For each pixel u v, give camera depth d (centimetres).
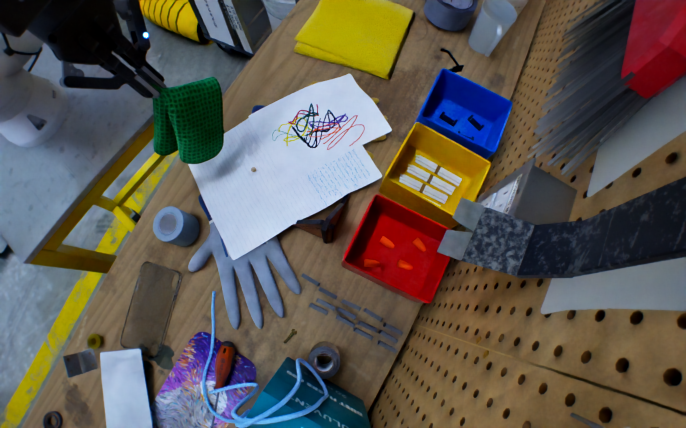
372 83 60.3
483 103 55.3
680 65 13.9
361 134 56.1
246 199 52.0
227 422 45.8
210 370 47.7
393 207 48.6
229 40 140.3
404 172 55.8
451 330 37.0
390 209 50.1
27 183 52.9
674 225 10.0
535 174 25.3
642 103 16.4
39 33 25.3
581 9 43.1
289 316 50.2
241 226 51.8
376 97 59.5
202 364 47.8
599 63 18.8
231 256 50.3
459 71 61.1
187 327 49.4
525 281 27.0
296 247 52.8
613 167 21.3
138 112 56.5
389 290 51.4
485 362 26.1
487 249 21.6
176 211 48.3
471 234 22.5
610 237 13.6
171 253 52.2
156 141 43.9
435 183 55.5
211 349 48.0
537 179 25.2
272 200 52.3
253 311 49.0
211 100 42.8
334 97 58.0
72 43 27.7
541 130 23.1
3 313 128.4
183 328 49.4
